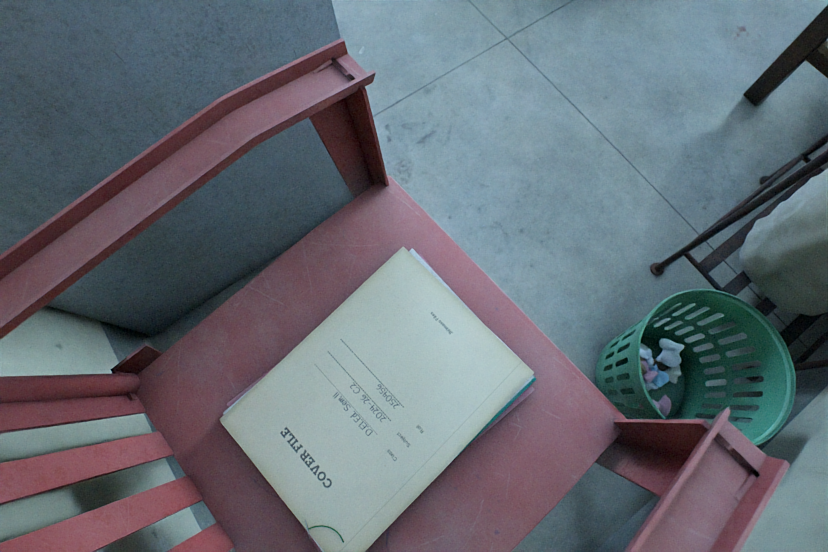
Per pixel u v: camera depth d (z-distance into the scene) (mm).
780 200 930
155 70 508
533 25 1250
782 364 695
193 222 759
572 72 1197
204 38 514
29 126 471
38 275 338
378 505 469
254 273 1019
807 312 804
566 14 1263
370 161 581
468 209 1068
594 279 1012
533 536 848
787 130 1139
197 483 502
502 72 1197
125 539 567
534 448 499
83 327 773
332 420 496
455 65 1205
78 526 359
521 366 502
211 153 369
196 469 506
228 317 555
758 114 1155
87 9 419
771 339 709
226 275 962
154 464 718
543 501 481
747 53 1219
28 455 513
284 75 393
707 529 285
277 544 481
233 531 486
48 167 521
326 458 485
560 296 1000
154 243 740
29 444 523
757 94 1139
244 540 483
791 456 684
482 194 1081
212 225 798
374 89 1180
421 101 1167
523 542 845
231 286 1009
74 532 352
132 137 559
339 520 467
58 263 341
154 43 484
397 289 535
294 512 471
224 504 494
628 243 1040
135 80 503
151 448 489
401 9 1270
